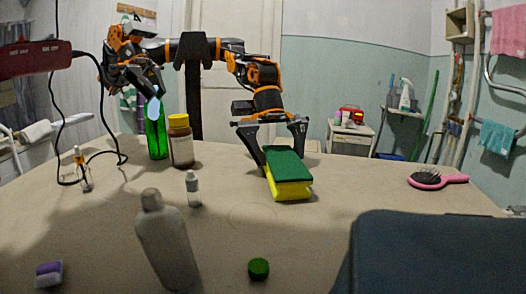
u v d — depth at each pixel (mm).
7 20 917
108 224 230
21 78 1283
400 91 1482
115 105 1359
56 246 161
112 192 303
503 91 586
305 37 1479
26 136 525
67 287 119
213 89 1862
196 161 449
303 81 1613
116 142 326
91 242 191
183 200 310
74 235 191
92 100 1377
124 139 567
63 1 1067
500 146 568
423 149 1456
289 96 1678
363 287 72
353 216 291
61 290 112
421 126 1510
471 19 642
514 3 345
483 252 74
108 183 328
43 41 130
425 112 1445
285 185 314
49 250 150
